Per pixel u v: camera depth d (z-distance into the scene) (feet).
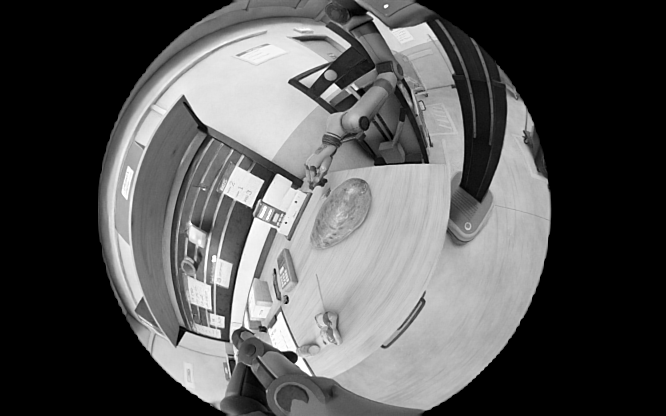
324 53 1.811
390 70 0.472
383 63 0.443
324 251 0.963
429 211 0.459
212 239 1.316
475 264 0.825
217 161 1.218
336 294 0.669
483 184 0.619
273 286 1.287
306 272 1.004
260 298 1.129
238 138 1.432
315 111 2.114
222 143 1.220
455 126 1.771
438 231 0.382
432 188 0.475
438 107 2.425
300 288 0.956
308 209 1.502
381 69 0.525
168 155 0.442
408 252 0.475
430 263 0.354
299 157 2.163
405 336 1.196
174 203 0.848
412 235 0.497
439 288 1.374
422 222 0.475
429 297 1.453
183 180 0.868
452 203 1.449
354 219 0.658
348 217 0.626
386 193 0.743
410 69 2.265
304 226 1.395
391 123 1.627
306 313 0.741
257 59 0.810
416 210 0.528
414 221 0.516
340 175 1.285
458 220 1.247
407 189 0.619
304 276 0.998
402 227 0.564
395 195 0.679
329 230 0.687
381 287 0.490
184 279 0.828
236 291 1.495
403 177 0.670
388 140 2.242
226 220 1.495
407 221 0.552
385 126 1.887
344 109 2.155
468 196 1.119
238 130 1.384
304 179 2.155
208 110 0.851
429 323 1.007
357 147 2.972
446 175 0.407
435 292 1.402
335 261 0.827
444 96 1.919
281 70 1.306
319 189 1.513
